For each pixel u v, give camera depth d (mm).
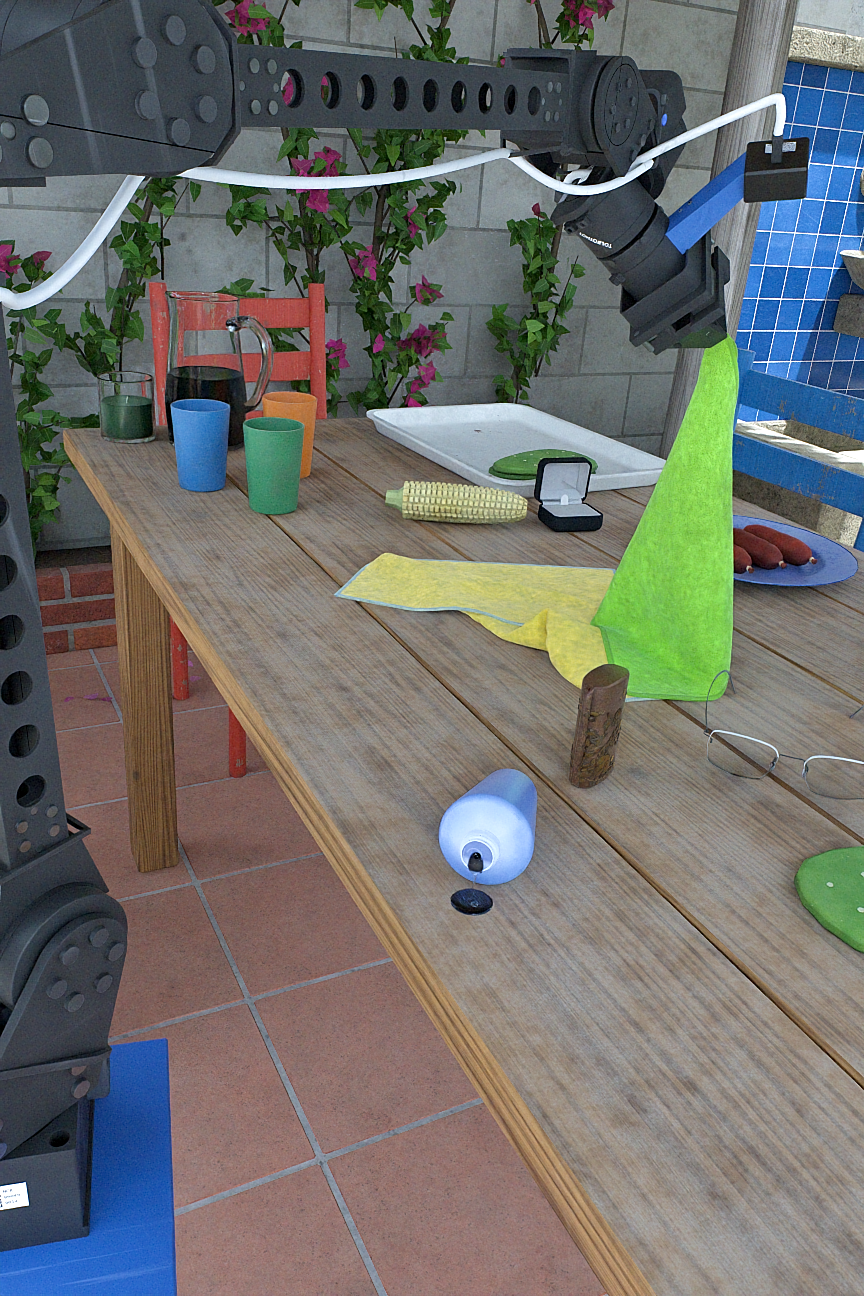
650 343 822
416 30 2557
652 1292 420
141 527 1197
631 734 838
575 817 724
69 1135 518
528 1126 496
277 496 1260
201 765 2133
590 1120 493
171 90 395
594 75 666
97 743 2179
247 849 1889
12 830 473
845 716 895
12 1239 526
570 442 1701
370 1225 1242
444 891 640
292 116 479
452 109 571
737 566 1175
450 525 1286
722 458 869
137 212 2370
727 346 847
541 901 638
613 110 676
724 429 864
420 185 2555
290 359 2245
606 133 681
